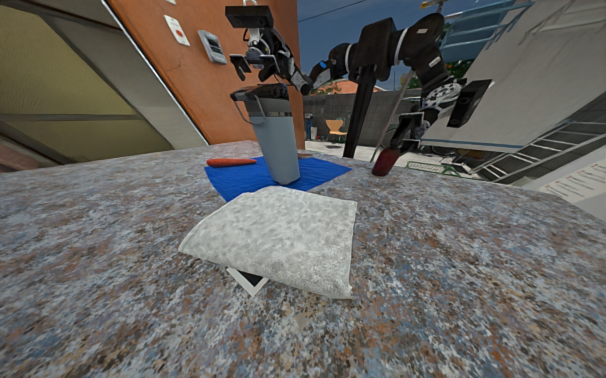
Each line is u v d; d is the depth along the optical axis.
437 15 0.332
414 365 0.092
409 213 0.238
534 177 1.160
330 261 0.126
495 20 0.824
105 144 1.340
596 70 0.688
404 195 0.292
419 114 0.248
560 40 0.681
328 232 0.161
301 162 0.483
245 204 0.213
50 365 0.090
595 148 0.952
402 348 0.099
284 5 0.794
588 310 0.120
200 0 0.537
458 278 0.143
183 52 0.560
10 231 0.190
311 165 0.455
